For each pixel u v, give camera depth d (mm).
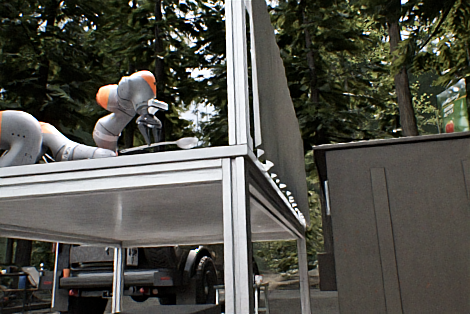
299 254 2600
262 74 1118
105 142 2326
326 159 1237
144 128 1829
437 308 1077
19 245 11404
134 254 3699
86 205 1461
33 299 11244
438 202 1139
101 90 2210
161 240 2809
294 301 8706
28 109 11700
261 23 1173
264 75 1126
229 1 1006
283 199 1517
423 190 1155
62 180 997
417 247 1123
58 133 2219
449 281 1086
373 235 1155
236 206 898
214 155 915
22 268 7802
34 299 11258
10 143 1765
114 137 2339
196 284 4903
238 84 947
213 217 1886
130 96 1905
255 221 2088
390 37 11483
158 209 1604
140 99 1881
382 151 1206
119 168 967
